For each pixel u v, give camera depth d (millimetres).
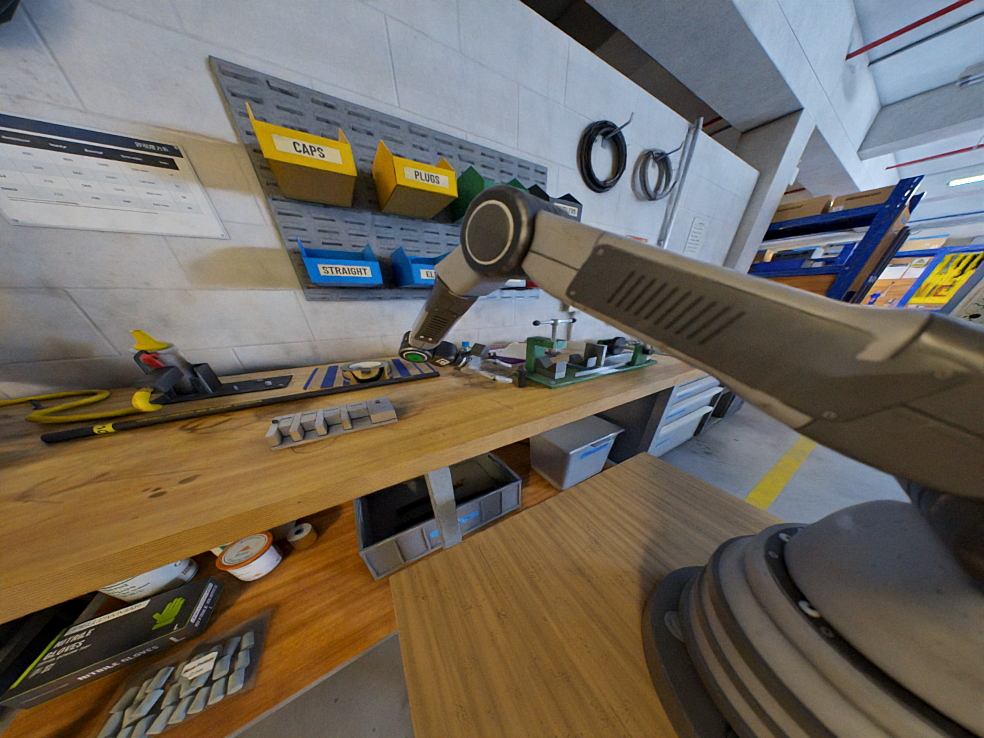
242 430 400
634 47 1226
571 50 811
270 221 636
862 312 99
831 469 1329
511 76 760
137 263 561
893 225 1522
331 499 288
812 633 137
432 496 450
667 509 425
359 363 664
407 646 260
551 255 176
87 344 574
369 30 585
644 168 1126
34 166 456
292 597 646
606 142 1011
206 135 535
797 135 1557
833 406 108
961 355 85
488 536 381
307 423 381
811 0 1135
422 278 662
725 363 131
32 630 619
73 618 726
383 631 577
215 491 271
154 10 452
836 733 127
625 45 1216
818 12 1191
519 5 700
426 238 818
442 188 597
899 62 1621
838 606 135
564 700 224
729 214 1706
